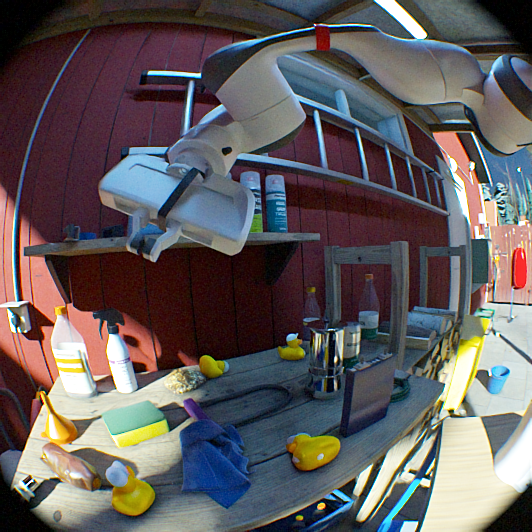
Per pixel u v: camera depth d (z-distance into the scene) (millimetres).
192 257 750
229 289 813
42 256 410
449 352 1035
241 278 834
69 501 93
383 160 1271
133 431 317
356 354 613
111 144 587
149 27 541
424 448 865
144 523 125
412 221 1434
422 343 837
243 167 827
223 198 275
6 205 381
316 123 906
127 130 609
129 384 510
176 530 131
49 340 492
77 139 515
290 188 927
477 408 1021
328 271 947
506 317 2508
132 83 583
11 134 324
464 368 1137
